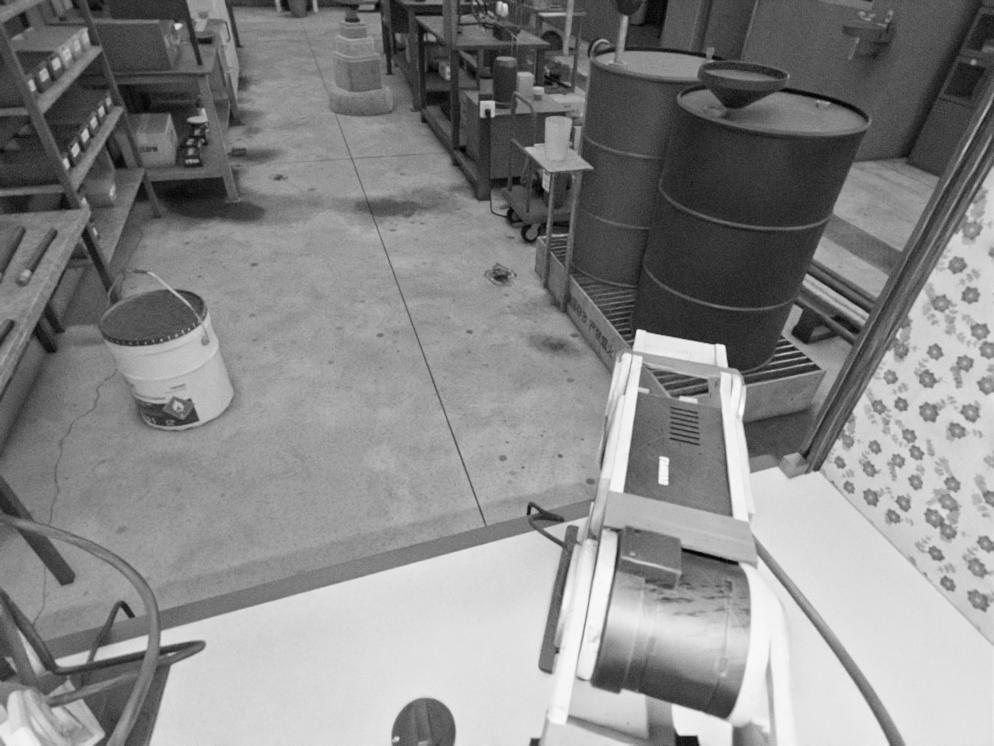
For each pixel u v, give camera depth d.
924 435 0.771
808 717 0.660
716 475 0.296
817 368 2.277
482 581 0.774
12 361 1.508
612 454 0.301
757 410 2.263
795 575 0.801
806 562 0.818
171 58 3.268
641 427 0.328
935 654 0.723
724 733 0.643
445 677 0.677
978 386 0.696
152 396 2.031
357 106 5.231
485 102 3.480
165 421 2.106
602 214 2.522
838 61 4.809
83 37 2.795
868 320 0.785
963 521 0.742
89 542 0.450
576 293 2.698
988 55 4.164
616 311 2.547
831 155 1.696
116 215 2.816
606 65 2.227
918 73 4.490
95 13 3.092
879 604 0.773
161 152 3.574
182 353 1.977
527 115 3.704
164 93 4.828
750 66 1.850
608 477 0.285
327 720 0.637
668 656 0.211
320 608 0.736
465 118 4.565
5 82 2.040
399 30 5.913
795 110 1.877
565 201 3.439
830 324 2.730
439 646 0.704
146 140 3.510
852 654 0.719
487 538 0.830
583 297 2.632
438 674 0.679
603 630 0.214
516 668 0.688
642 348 0.412
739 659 0.207
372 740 0.624
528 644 0.711
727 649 0.208
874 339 0.782
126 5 3.091
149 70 3.198
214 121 3.423
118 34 3.070
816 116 1.829
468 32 4.272
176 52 3.457
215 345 2.126
